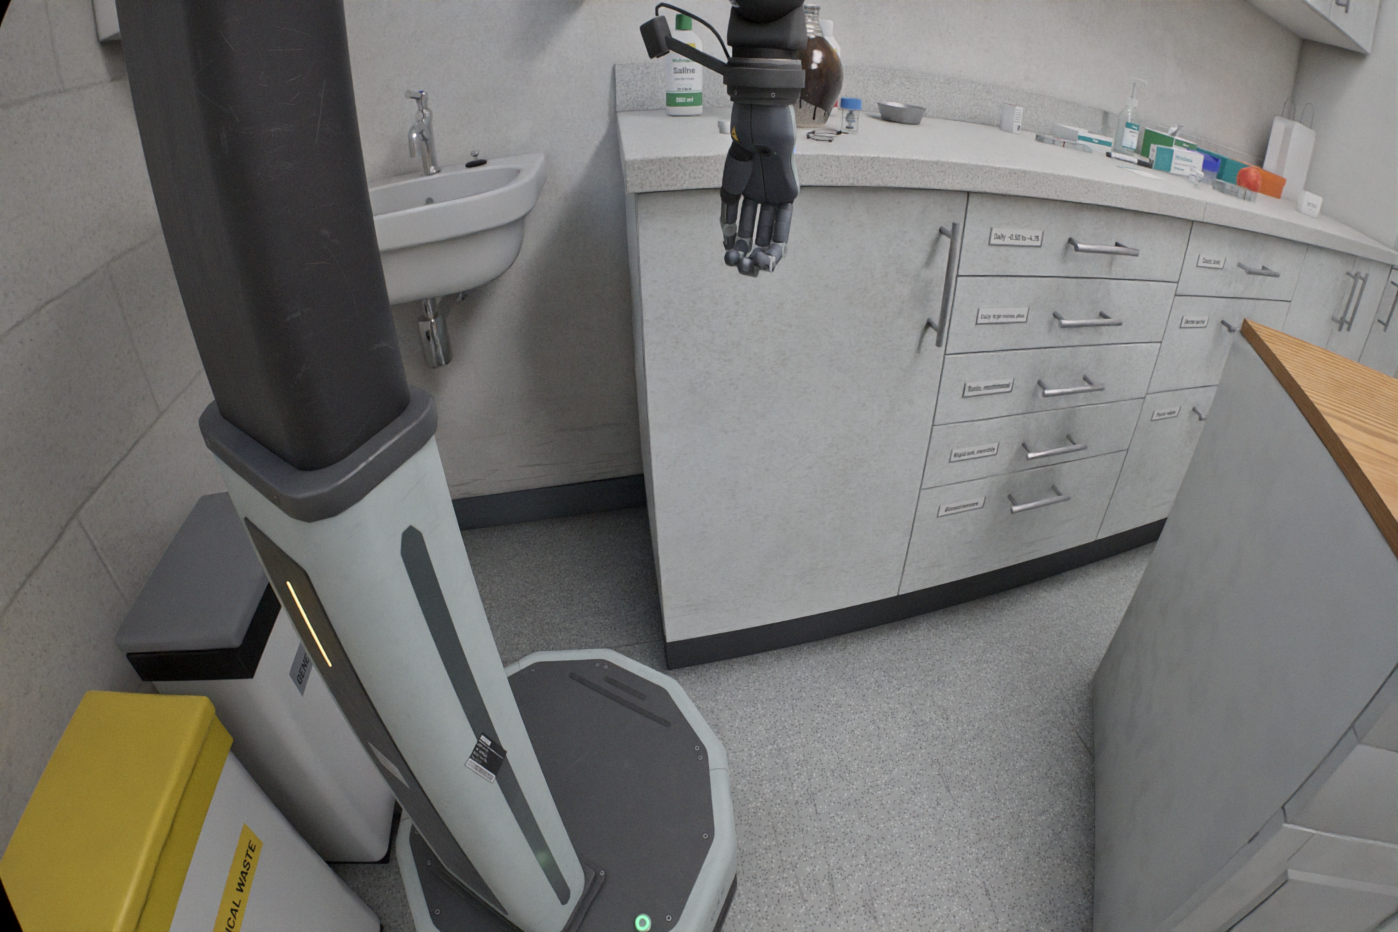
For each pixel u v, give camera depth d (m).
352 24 0.894
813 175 0.710
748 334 0.821
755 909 0.841
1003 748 1.057
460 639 0.371
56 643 0.403
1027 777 1.003
